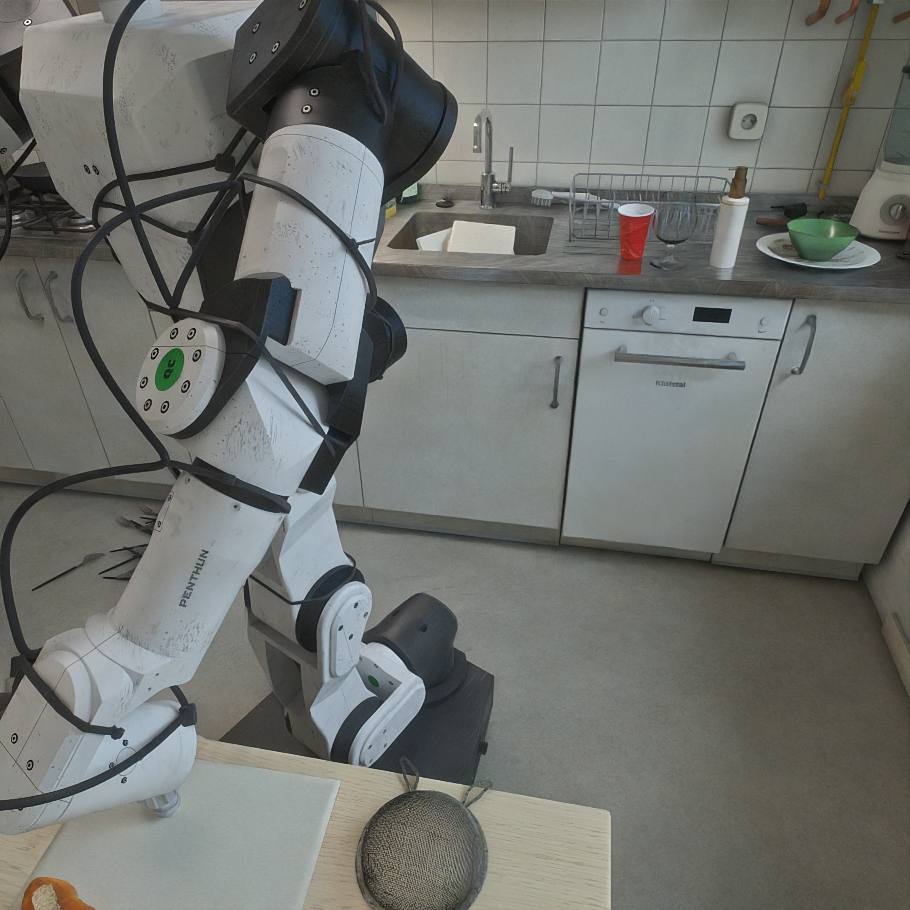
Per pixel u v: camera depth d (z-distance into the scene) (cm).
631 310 155.1
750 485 177.1
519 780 147.3
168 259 65.2
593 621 184.2
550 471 186.6
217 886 61.5
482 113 169.4
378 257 161.1
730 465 173.5
